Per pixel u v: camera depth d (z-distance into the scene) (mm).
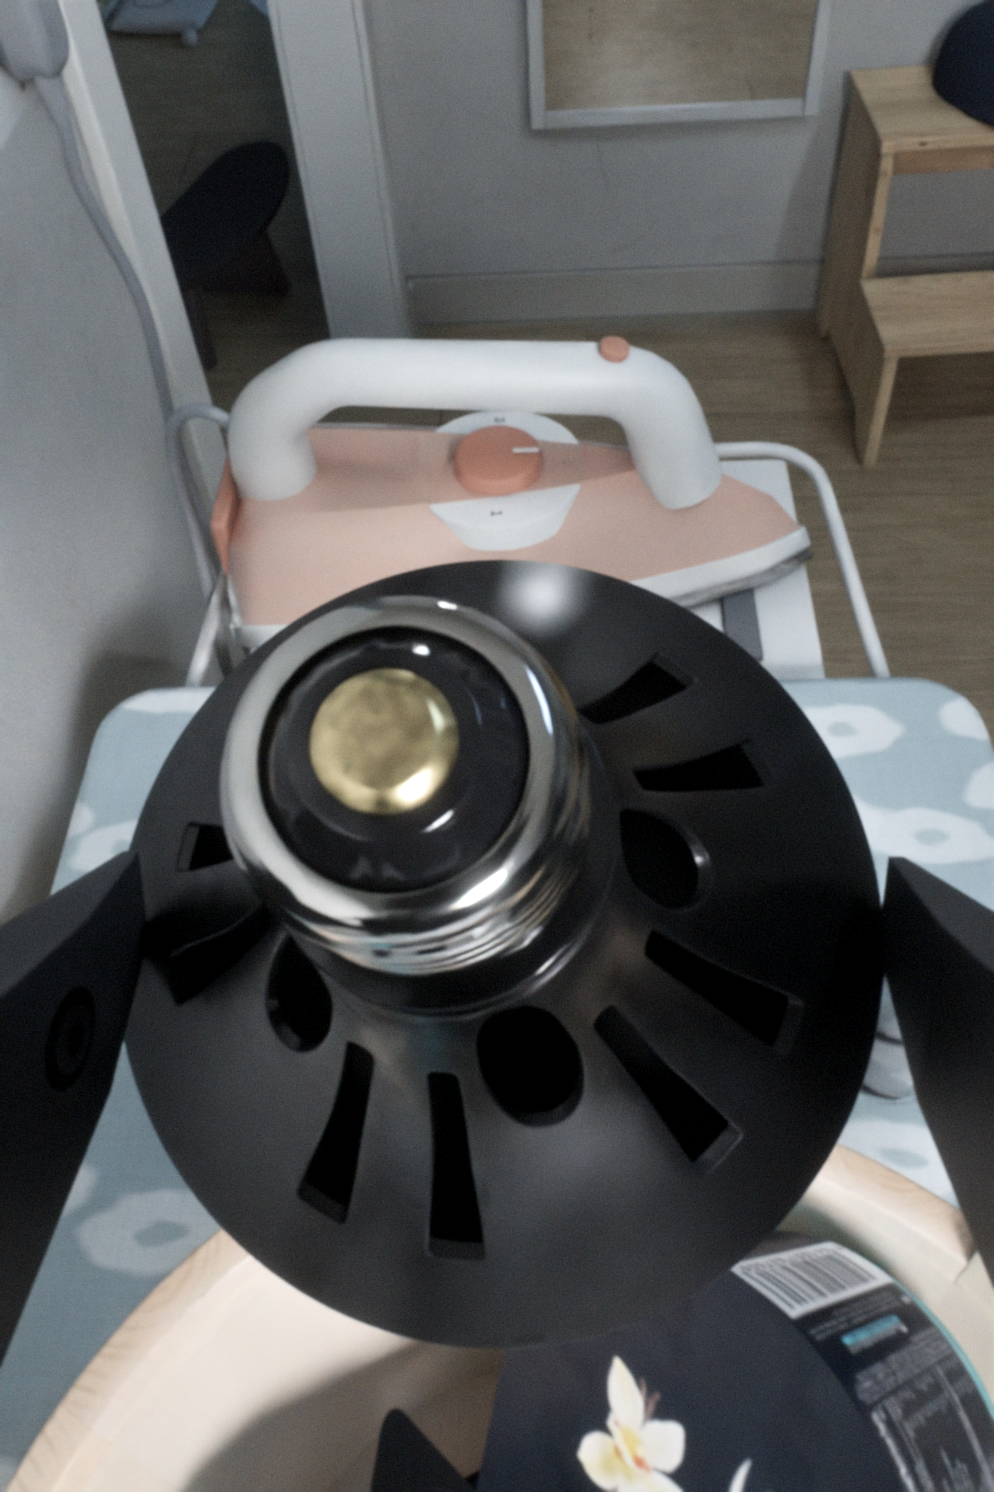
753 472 677
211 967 129
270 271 2248
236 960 129
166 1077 121
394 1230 110
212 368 2166
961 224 2031
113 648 744
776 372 2049
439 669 67
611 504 575
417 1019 86
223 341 2214
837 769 128
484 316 2187
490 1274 110
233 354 2187
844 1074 117
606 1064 100
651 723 114
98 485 726
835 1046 116
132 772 553
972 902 110
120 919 117
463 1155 120
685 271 2104
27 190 638
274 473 572
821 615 1709
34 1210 102
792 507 657
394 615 71
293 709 68
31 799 628
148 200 787
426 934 66
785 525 605
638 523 580
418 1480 305
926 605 1707
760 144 1942
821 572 1760
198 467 896
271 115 2737
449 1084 123
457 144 1962
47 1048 102
